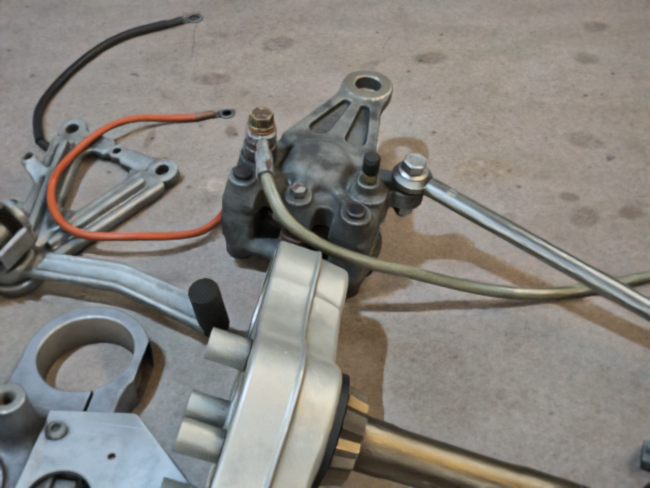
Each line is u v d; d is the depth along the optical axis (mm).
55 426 497
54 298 599
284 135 592
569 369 548
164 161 670
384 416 529
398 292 594
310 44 790
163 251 626
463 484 441
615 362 550
